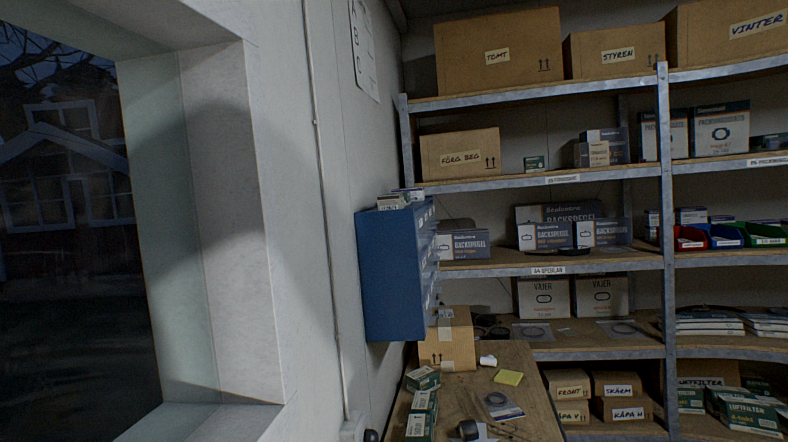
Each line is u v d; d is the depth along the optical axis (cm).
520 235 192.7
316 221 77.0
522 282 203.4
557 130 203.7
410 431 104.1
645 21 192.2
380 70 151.3
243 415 57.2
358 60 117.2
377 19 152.5
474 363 143.2
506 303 216.5
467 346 142.9
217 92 56.0
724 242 157.8
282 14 68.6
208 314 59.7
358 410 88.1
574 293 203.1
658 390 187.9
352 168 104.2
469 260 181.6
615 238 186.2
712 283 199.0
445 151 175.8
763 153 149.7
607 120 199.5
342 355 83.2
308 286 71.2
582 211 196.8
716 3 152.6
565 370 184.7
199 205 58.2
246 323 58.8
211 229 58.2
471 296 219.1
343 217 93.7
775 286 195.1
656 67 152.4
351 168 103.3
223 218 57.8
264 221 56.9
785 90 187.0
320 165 79.8
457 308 161.6
